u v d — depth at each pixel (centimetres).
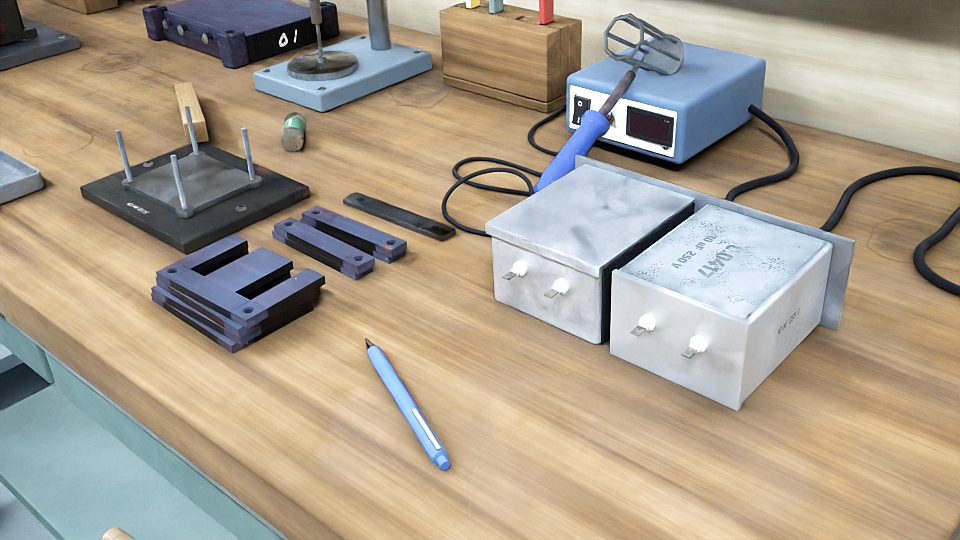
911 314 64.8
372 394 59.9
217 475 59.1
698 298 56.1
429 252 74.9
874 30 85.3
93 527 142.2
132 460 154.5
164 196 81.5
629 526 49.6
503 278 64.1
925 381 58.7
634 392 59.0
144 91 109.5
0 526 167.8
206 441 58.0
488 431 56.5
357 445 55.9
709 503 50.7
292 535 54.9
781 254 59.7
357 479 53.5
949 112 83.8
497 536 49.4
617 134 86.3
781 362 60.9
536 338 64.4
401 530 50.1
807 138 90.3
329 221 77.2
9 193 85.6
